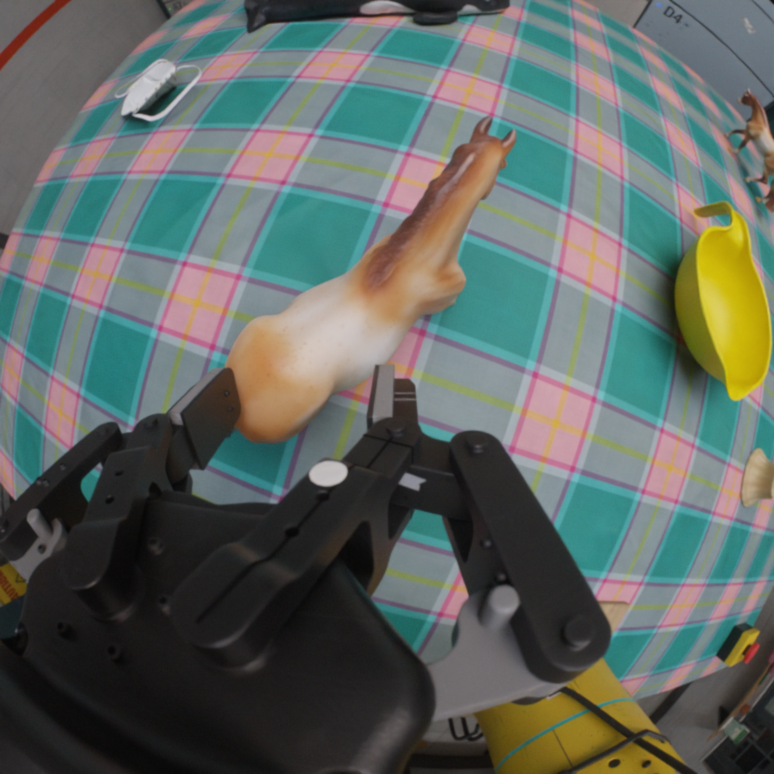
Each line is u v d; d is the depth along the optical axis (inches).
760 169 10.27
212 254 10.35
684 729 26.24
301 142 10.37
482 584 2.27
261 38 10.45
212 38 10.48
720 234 7.68
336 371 5.62
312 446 10.30
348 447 10.29
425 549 10.26
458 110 10.35
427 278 5.48
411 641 10.24
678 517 10.21
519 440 10.27
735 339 9.35
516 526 2.16
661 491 10.22
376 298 5.47
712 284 9.76
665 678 10.11
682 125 10.31
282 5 8.95
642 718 4.01
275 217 10.35
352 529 2.19
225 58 10.45
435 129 10.35
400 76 10.38
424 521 10.27
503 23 10.40
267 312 10.33
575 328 10.28
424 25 10.41
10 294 10.43
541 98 10.35
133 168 10.41
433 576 10.25
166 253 10.37
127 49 24.97
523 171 10.32
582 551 10.23
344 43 10.41
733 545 10.16
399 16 10.42
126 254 10.38
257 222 10.35
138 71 10.50
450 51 10.38
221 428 4.63
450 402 10.29
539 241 10.31
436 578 10.25
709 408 10.23
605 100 10.34
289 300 10.33
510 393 10.28
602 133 10.32
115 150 10.44
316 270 10.33
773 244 10.24
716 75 11.85
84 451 2.86
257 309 10.33
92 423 10.34
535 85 10.35
